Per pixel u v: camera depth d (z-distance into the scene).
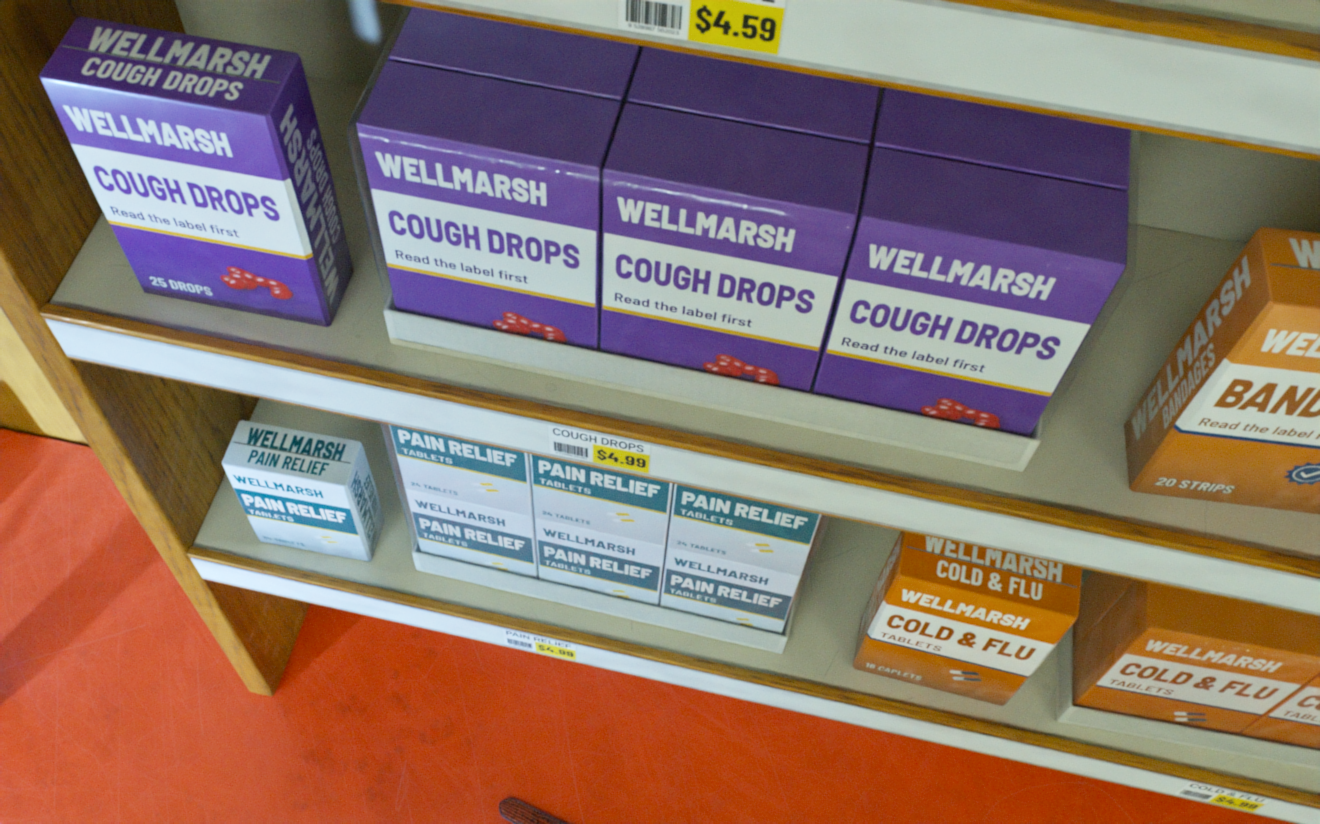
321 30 0.565
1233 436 0.439
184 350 0.513
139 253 0.498
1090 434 0.493
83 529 0.972
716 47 0.321
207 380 0.529
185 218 0.471
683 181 0.400
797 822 0.863
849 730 0.897
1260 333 0.392
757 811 0.866
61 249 0.522
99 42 0.433
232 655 0.840
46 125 0.494
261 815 0.861
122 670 0.913
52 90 0.428
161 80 0.423
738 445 0.487
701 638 0.684
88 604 0.940
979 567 0.579
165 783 0.871
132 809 0.862
